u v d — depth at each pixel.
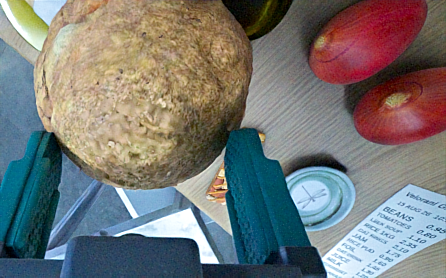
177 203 0.627
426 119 0.311
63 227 0.900
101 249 0.073
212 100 0.136
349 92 0.373
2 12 0.426
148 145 0.134
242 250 0.132
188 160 0.151
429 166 0.392
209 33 0.129
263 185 0.124
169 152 0.140
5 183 0.133
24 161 0.141
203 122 0.140
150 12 0.124
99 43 0.129
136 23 0.125
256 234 0.112
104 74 0.128
